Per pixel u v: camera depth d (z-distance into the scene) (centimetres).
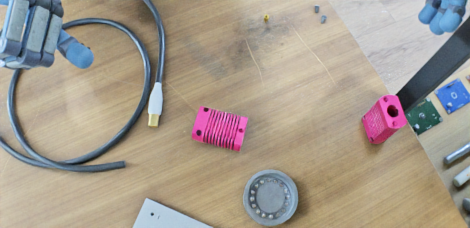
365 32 137.8
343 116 33.7
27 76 35.1
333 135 33.0
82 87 34.6
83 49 26.1
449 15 25.0
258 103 34.1
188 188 31.0
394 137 32.9
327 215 30.1
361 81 35.1
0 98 34.1
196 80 35.0
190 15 38.0
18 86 34.7
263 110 33.9
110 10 38.3
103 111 33.7
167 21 37.7
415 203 30.5
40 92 34.4
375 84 35.0
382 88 34.9
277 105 34.1
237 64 35.7
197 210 30.3
